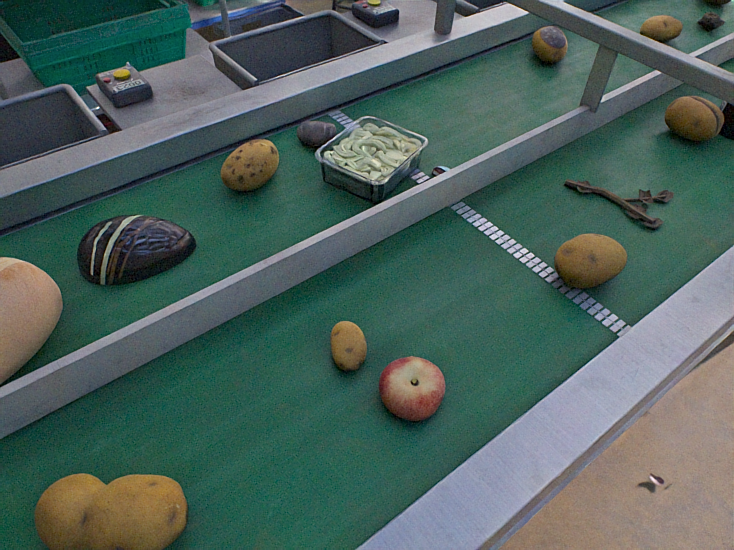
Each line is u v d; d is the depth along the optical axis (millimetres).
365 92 972
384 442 543
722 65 1096
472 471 474
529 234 750
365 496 507
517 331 639
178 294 662
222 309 616
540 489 465
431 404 545
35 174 728
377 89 986
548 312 659
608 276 658
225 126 838
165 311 573
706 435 1475
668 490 1372
